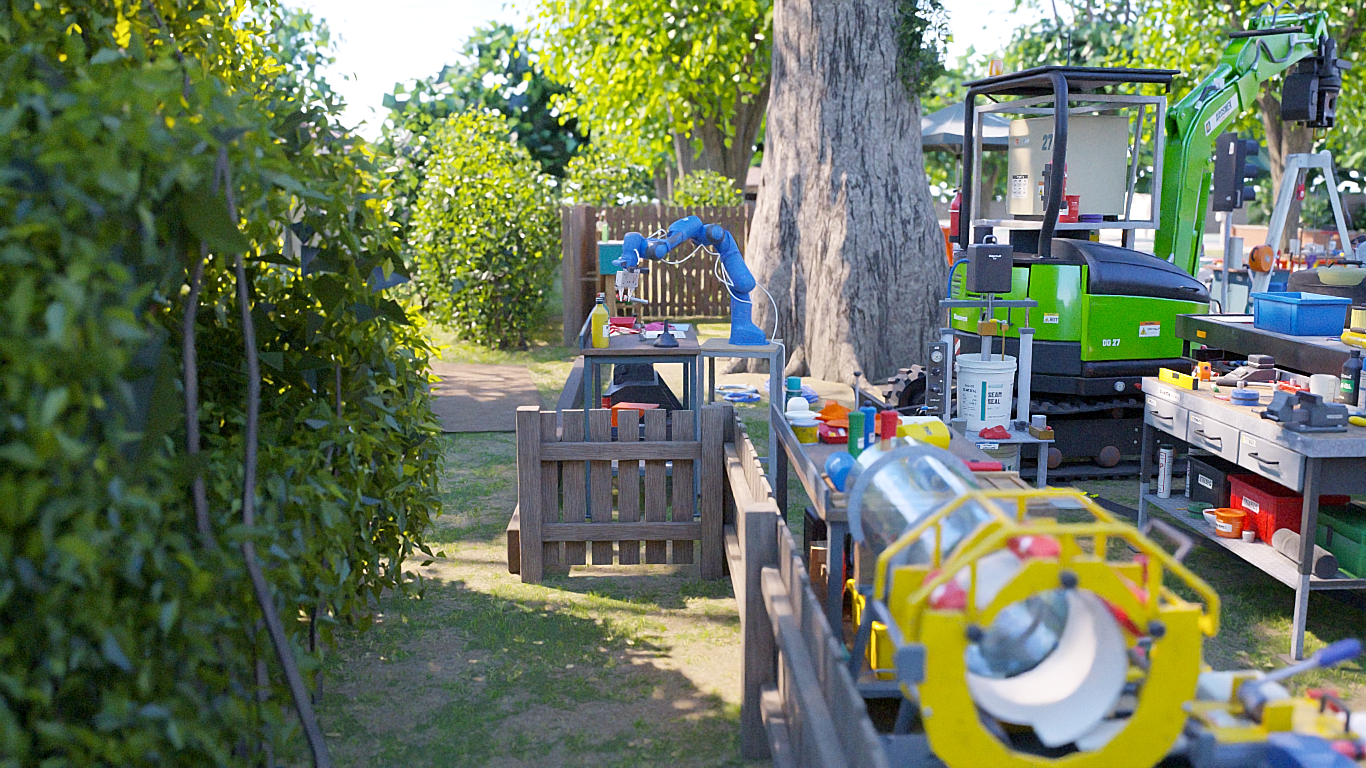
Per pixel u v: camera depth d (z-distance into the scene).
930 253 10.317
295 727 2.778
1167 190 7.409
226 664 2.373
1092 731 2.008
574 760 3.254
